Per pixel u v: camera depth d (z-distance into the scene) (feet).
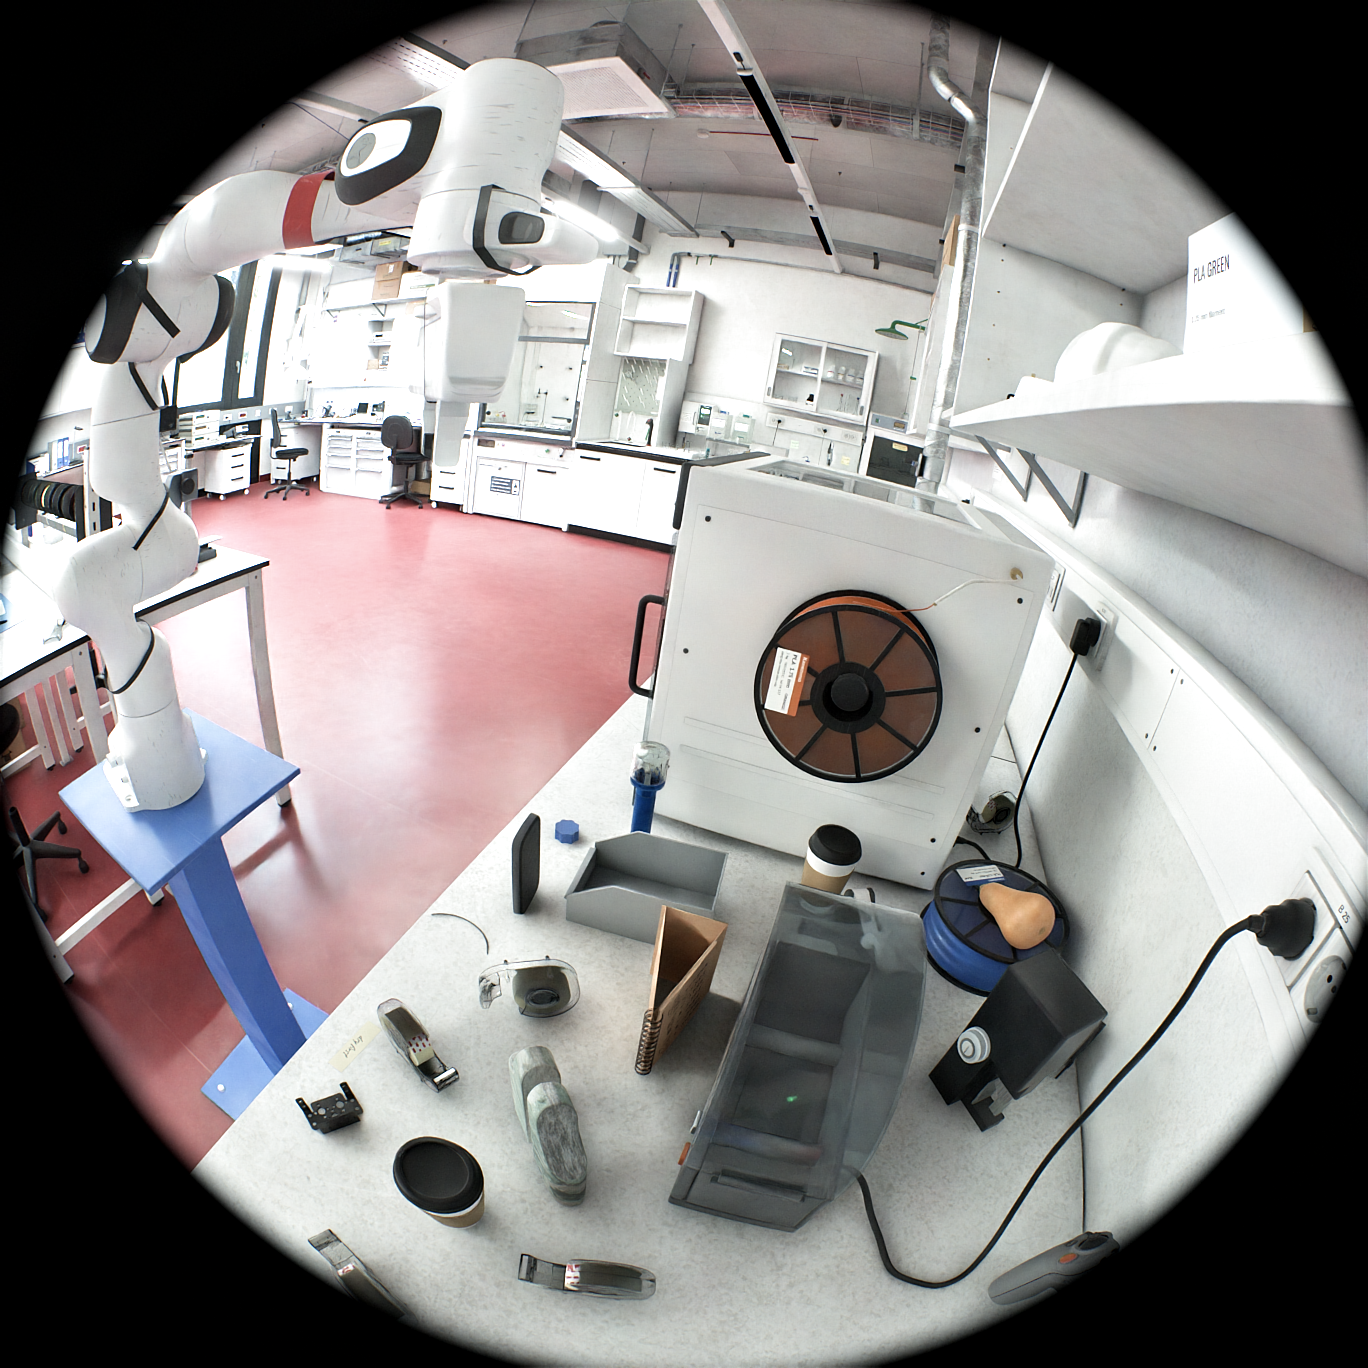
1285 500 0.659
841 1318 0.948
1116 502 3.043
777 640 2.194
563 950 2.151
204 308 1.455
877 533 2.218
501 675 10.498
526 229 1.008
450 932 2.102
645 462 18.406
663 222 16.086
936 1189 1.360
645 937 2.247
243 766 2.568
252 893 5.104
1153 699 1.854
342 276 21.467
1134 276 2.192
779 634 2.185
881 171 12.384
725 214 17.240
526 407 21.410
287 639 10.269
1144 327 2.436
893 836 2.626
